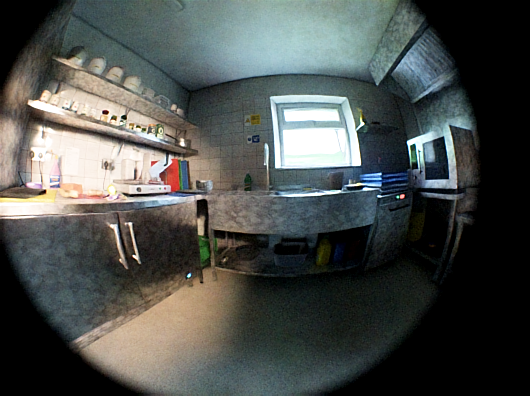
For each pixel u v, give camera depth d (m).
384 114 1.138
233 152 1.858
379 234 0.676
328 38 0.805
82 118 0.486
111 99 0.884
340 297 0.561
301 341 0.276
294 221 0.992
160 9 0.503
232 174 1.841
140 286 0.470
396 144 1.053
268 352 0.246
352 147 1.477
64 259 0.141
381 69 0.637
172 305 0.670
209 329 0.471
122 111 1.070
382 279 0.449
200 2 0.541
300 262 1.065
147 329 0.313
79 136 0.624
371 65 0.787
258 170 1.741
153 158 1.550
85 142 0.697
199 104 2.106
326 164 1.641
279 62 1.466
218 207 1.192
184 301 0.762
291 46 1.126
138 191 0.772
